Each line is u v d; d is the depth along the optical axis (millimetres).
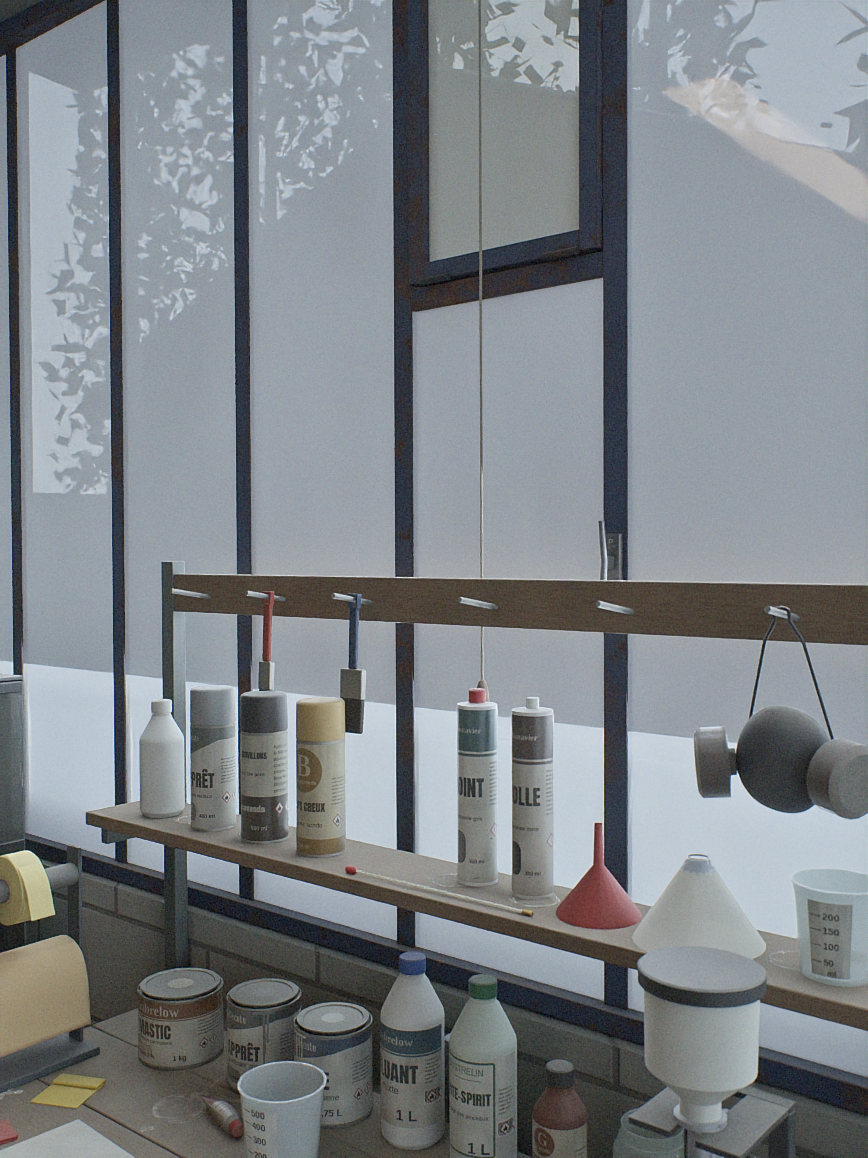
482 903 1260
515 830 1283
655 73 1319
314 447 1692
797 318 1216
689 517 1301
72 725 2119
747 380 1253
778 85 1224
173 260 1900
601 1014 1361
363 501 1630
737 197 1257
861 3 1166
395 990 1398
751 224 1247
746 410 1255
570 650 1408
